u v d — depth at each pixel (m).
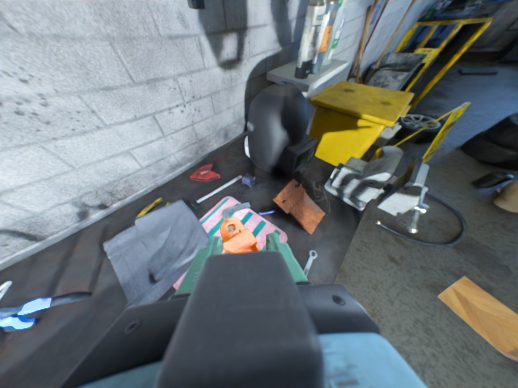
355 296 1.173
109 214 0.527
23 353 0.357
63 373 0.338
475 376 1.026
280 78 0.757
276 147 0.556
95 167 0.466
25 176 0.398
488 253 1.435
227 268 0.054
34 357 0.352
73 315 0.382
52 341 0.362
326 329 0.058
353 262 1.311
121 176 0.522
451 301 1.208
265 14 0.638
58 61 0.353
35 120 0.368
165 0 0.419
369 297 1.176
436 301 1.201
